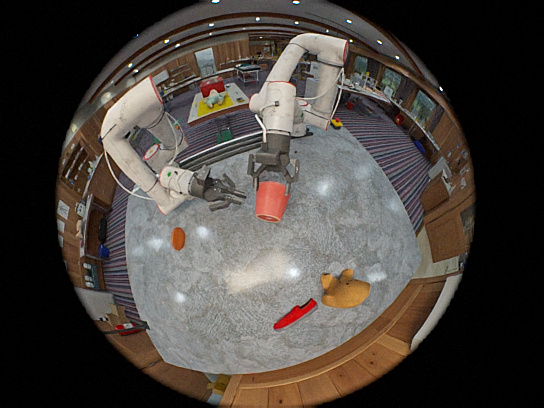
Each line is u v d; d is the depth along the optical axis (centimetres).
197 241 53.0
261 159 25.5
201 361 23.6
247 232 54.3
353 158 70.0
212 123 227.9
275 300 42.0
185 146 58.4
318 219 55.2
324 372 18.9
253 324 37.3
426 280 28.3
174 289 42.7
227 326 36.5
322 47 20.6
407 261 39.6
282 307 40.5
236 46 303.3
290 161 33.1
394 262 41.6
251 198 60.8
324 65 28.9
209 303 41.1
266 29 221.5
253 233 54.0
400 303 36.6
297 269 47.0
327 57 24.0
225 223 56.2
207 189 38.4
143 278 42.9
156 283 42.8
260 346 31.7
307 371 24.6
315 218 55.5
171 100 397.6
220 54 322.6
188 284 44.4
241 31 214.3
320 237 51.8
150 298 38.3
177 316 36.3
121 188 178.8
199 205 60.4
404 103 195.2
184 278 45.5
